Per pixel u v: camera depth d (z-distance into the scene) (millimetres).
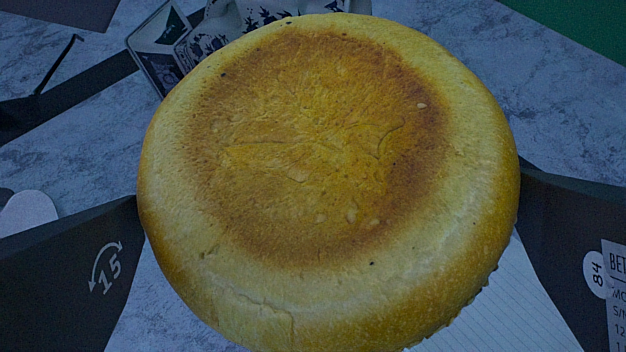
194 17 606
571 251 80
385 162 88
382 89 96
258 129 98
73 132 502
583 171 478
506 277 415
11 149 489
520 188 96
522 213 96
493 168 84
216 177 93
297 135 96
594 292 75
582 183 82
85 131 502
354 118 95
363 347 77
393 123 92
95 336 85
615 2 530
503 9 620
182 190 92
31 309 71
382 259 77
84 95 530
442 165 84
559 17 583
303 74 103
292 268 80
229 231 85
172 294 405
